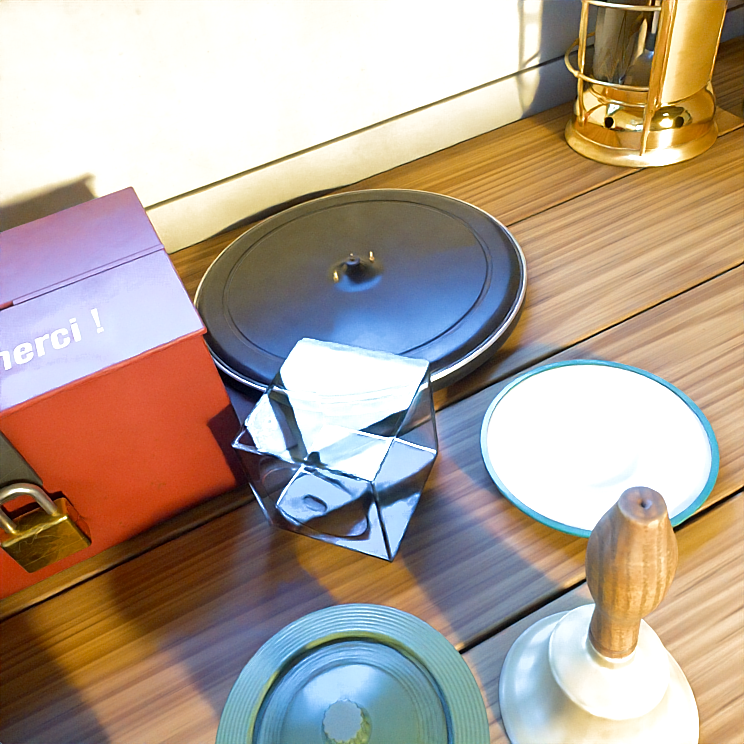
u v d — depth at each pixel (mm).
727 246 500
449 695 248
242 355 460
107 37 479
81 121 504
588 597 331
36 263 381
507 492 360
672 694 276
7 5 442
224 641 341
